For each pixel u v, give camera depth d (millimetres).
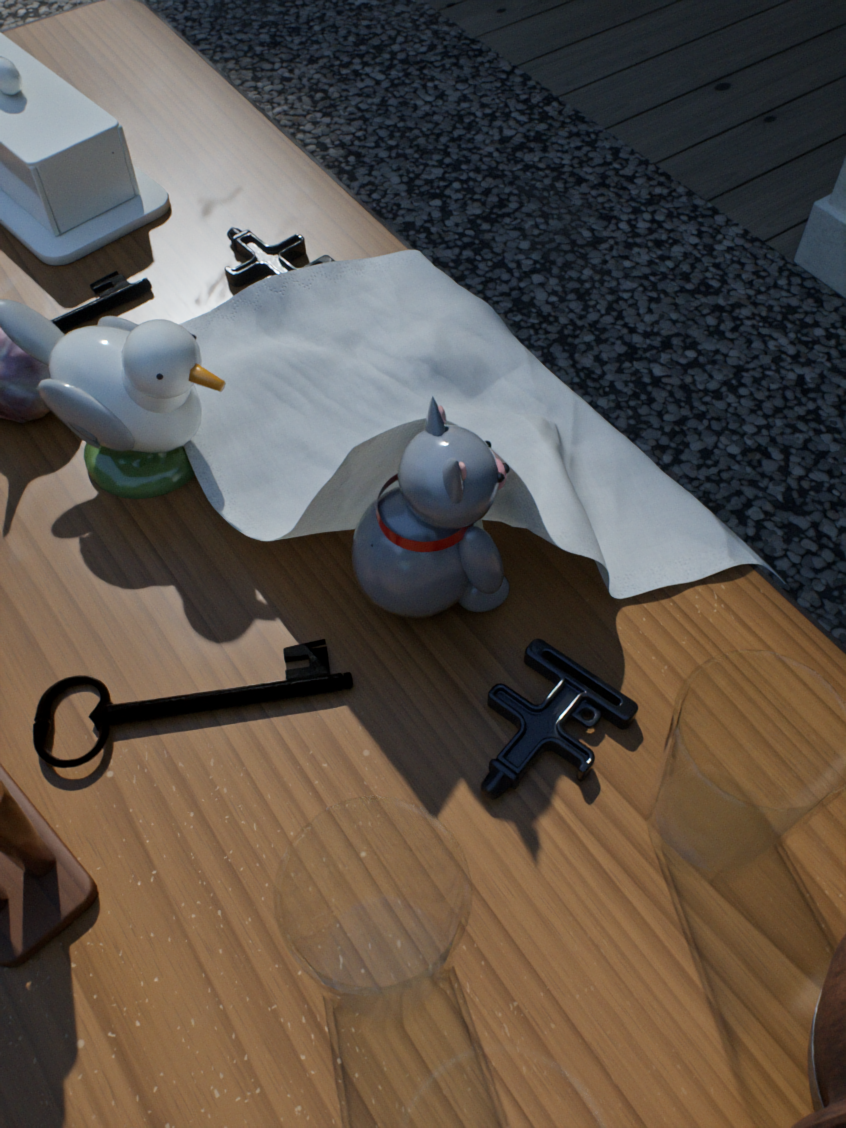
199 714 450
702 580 487
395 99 2062
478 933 394
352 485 437
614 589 480
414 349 568
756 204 1845
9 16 2279
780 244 1780
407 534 422
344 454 534
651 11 2249
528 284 1729
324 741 441
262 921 398
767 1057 367
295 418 548
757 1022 374
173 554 500
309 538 505
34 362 525
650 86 2074
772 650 464
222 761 437
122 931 396
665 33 2192
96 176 625
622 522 506
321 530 473
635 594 479
